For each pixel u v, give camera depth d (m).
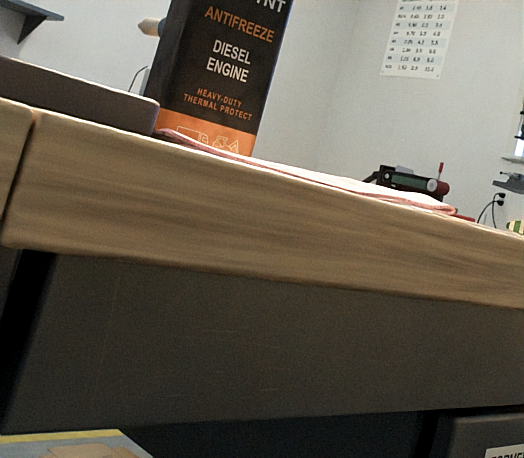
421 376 0.386
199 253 0.243
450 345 0.403
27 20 3.177
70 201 0.209
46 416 0.239
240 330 0.295
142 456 2.278
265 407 0.309
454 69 4.052
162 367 0.270
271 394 0.310
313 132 4.505
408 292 0.326
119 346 0.257
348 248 0.295
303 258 0.277
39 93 0.367
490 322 0.431
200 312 0.280
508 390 0.453
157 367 0.269
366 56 4.523
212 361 0.286
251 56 0.736
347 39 4.653
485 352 0.430
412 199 0.482
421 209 0.458
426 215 0.332
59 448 2.181
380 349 0.360
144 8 3.611
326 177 0.484
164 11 3.693
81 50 3.397
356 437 0.452
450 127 3.962
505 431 0.454
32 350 0.234
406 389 0.378
